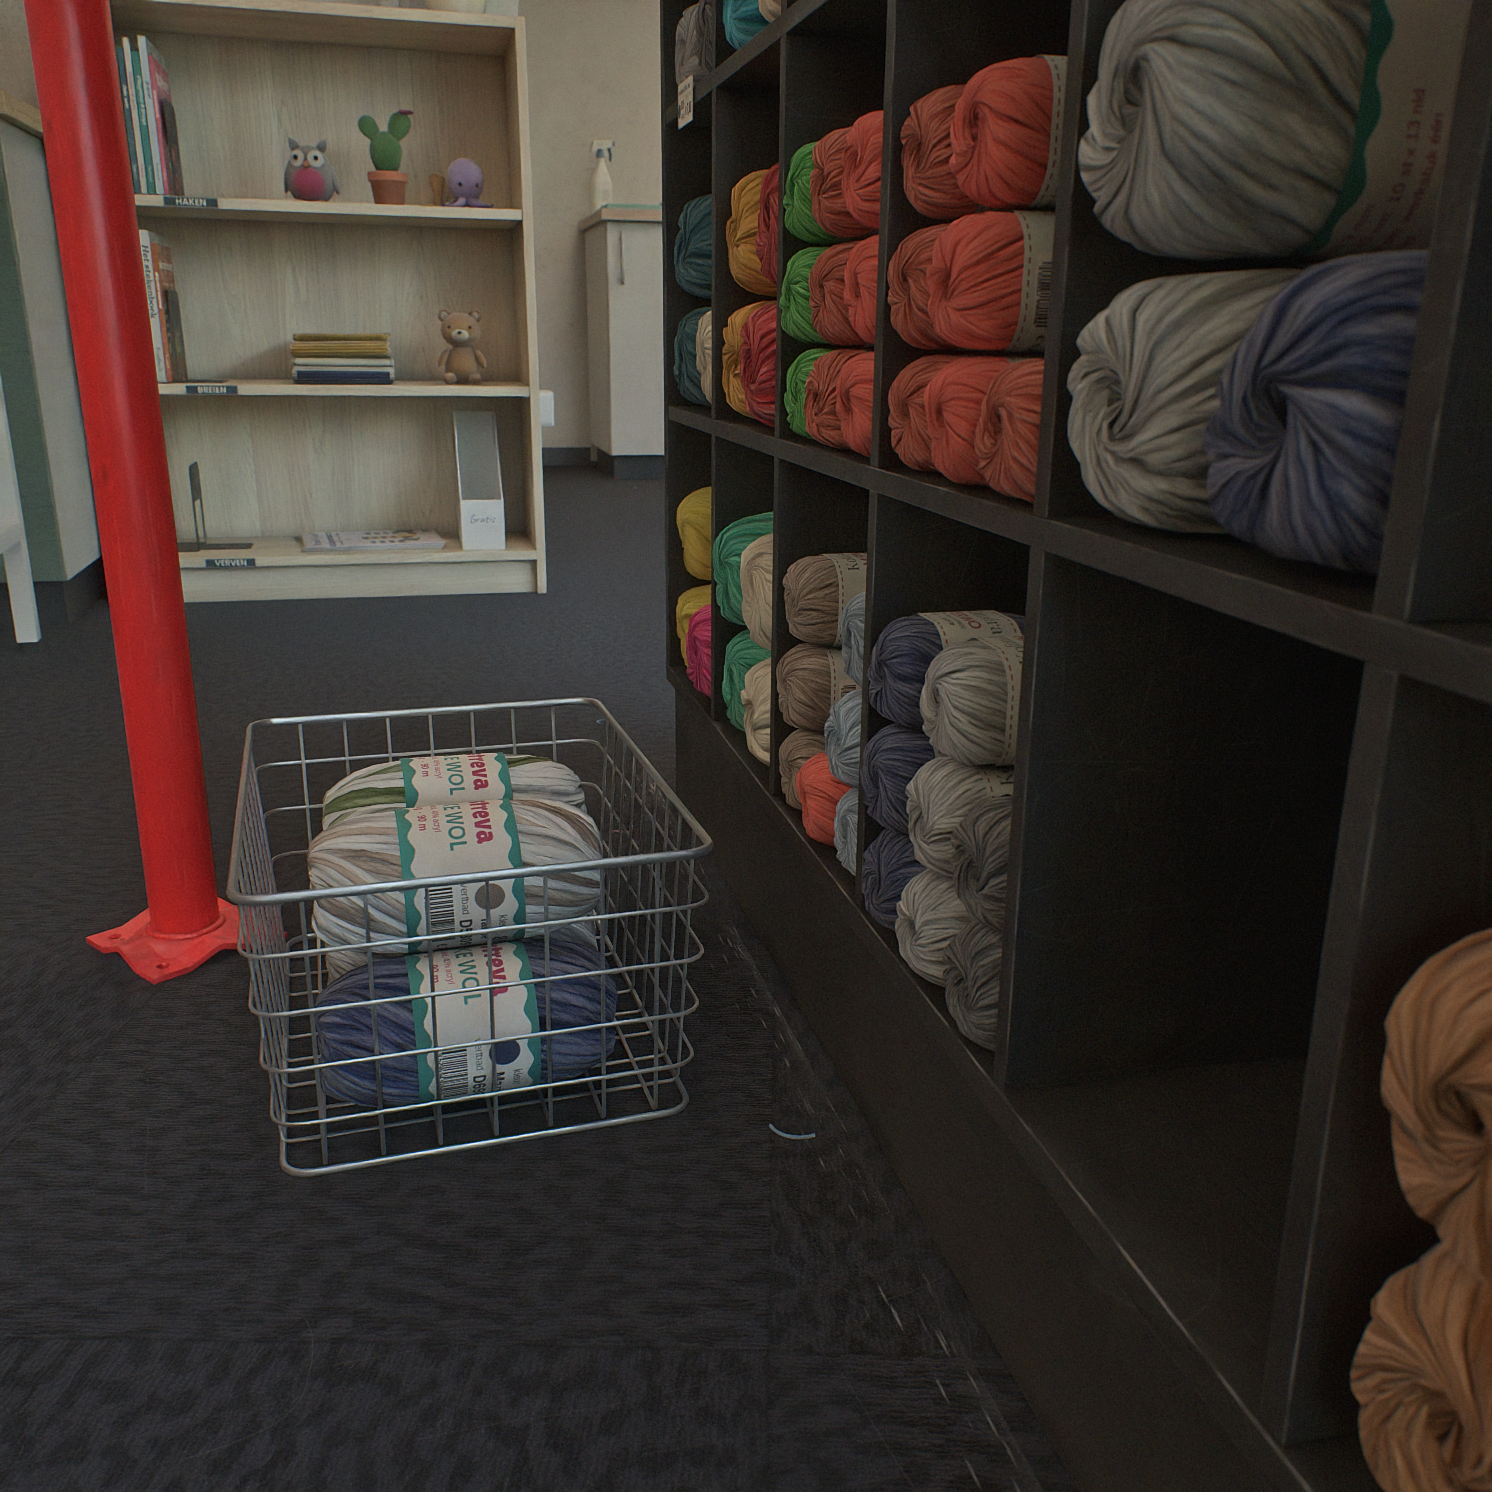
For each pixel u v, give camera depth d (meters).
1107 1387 0.607
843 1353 0.727
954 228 0.663
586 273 5.183
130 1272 0.785
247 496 2.873
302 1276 0.782
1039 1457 0.663
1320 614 0.418
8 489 2.150
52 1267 0.789
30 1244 0.809
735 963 1.169
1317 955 0.702
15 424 2.263
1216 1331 0.520
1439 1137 0.385
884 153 0.766
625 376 4.772
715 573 1.248
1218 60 0.459
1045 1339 0.668
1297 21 0.455
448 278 2.843
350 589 2.722
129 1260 0.795
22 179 2.261
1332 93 0.464
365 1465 0.654
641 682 2.098
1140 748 0.641
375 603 2.672
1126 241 0.533
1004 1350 0.720
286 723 1.159
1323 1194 0.439
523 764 1.075
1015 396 0.612
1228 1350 0.511
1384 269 0.399
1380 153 0.473
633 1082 0.983
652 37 5.052
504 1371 0.712
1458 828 0.409
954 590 0.843
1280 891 0.684
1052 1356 0.662
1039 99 0.632
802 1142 0.913
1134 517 0.531
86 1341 0.733
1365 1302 0.457
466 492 2.945
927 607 0.842
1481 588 0.386
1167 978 0.684
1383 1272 0.455
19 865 1.366
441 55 2.724
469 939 0.950
